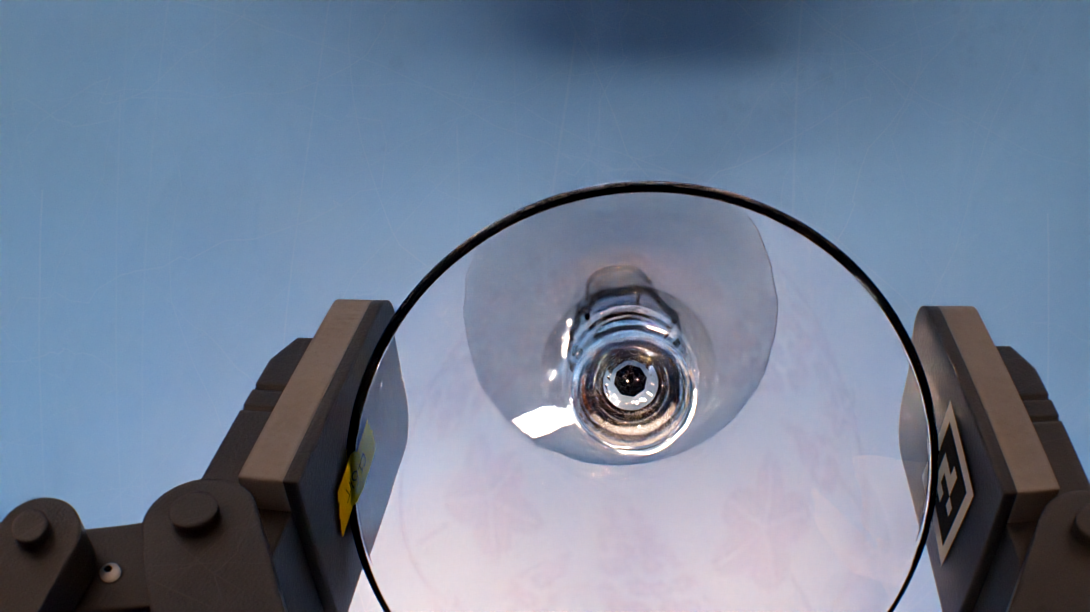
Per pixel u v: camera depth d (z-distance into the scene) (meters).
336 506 0.095
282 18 0.223
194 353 0.233
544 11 0.220
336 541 0.095
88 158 0.229
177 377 0.234
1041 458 0.081
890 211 0.220
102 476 0.239
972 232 0.220
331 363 0.102
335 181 0.226
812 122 0.219
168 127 0.227
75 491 0.240
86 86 0.227
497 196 0.225
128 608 0.074
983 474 0.083
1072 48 0.213
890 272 0.222
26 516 0.075
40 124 0.229
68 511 0.078
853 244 0.222
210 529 0.077
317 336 0.107
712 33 0.218
